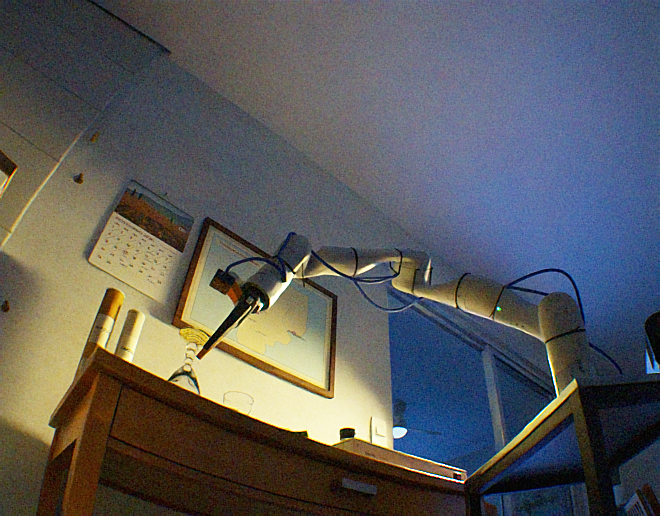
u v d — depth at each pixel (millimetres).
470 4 1811
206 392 1306
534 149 2383
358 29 1946
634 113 2123
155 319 1310
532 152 2399
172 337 1323
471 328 2928
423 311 2839
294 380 1559
